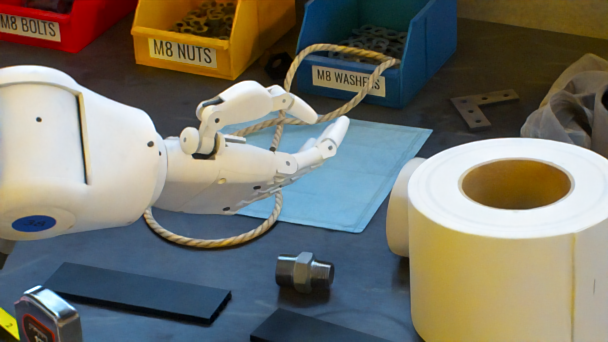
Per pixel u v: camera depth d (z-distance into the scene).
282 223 1.424
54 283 1.345
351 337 1.272
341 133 1.290
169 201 1.232
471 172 1.270
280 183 1.292
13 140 1.125
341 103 1.604
